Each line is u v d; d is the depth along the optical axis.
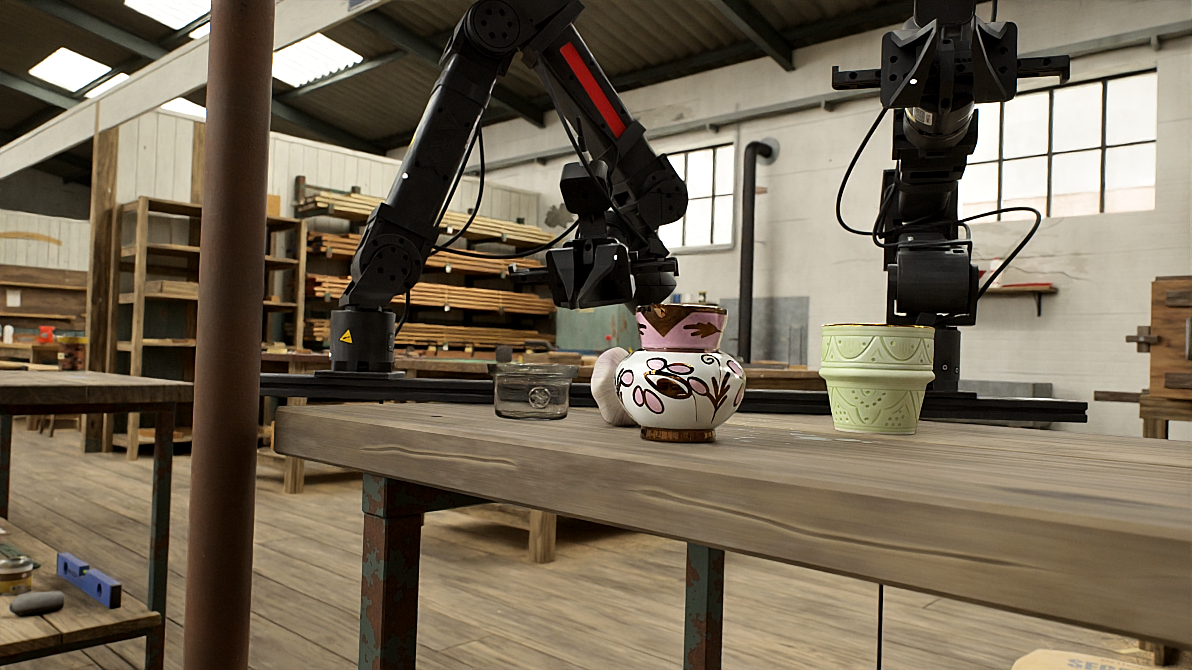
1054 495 0.332
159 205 6.362
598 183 0.809
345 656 2.362
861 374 0.587
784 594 3.135
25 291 12.758
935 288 0.778
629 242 0.902
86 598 1.938
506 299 8.828
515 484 0.478
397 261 0.800
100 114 6.400
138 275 6.063
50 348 7.840
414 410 0.680
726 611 2.900
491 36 0.844
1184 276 2.470
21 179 16.519
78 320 13.286
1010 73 0.633
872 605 3.027
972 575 0.308
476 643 2.500
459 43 0.837
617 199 0.956
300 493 4.943
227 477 0.655
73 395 1.632
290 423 0.656
